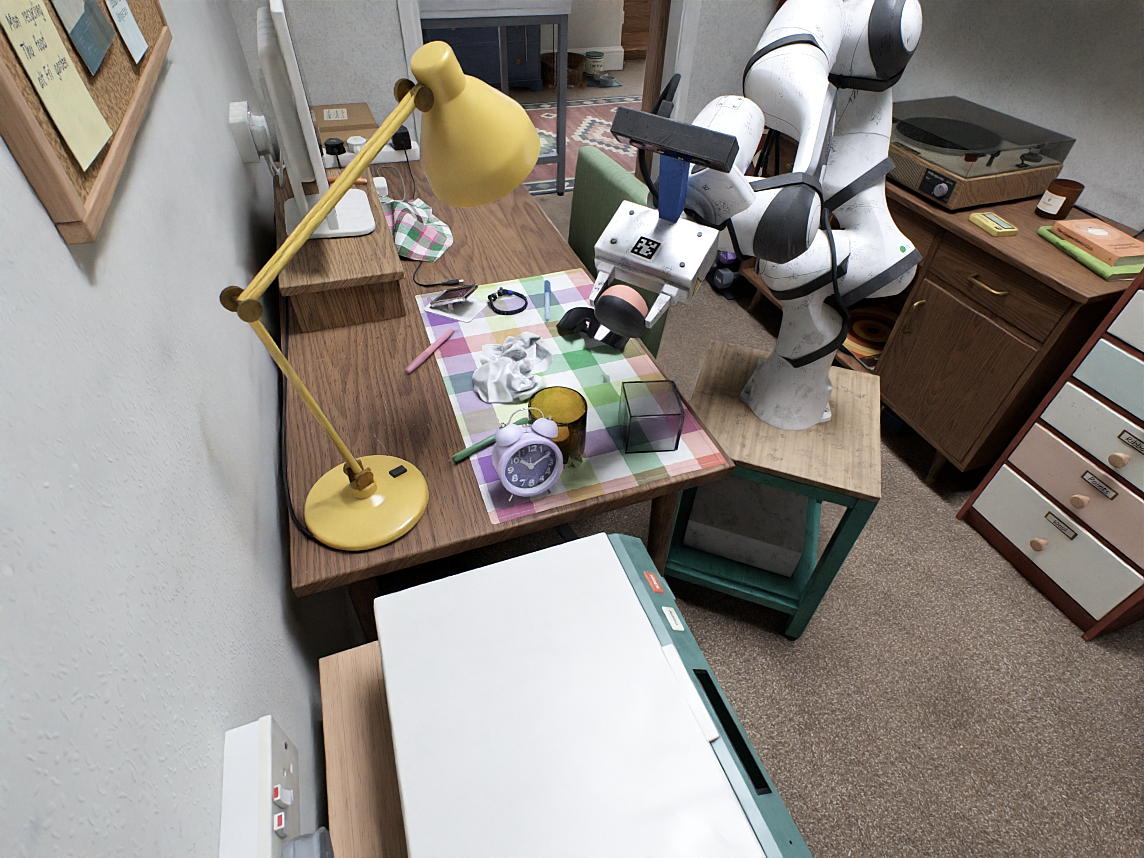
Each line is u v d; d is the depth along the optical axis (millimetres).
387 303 1118
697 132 578
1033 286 1428
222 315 834
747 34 2451
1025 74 1753
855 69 919
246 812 472
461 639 646
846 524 1180
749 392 1306
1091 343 1357
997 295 1481
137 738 378
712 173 646
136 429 477
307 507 792
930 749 1323
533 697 604
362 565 750
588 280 1266
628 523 1735
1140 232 1518
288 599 828
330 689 759
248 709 580
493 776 552
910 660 1467
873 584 1616
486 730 580
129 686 382
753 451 1186
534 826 526
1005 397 1552
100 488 402
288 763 542
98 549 383
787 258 774
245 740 508
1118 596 1424
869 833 1206
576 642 647
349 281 1055
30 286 378
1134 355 1290
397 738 573
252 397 895
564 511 822
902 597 1591
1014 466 1590
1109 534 1411
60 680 319
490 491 841
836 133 992
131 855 347
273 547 812
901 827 1216
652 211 695
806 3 836
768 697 1389
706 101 2572
